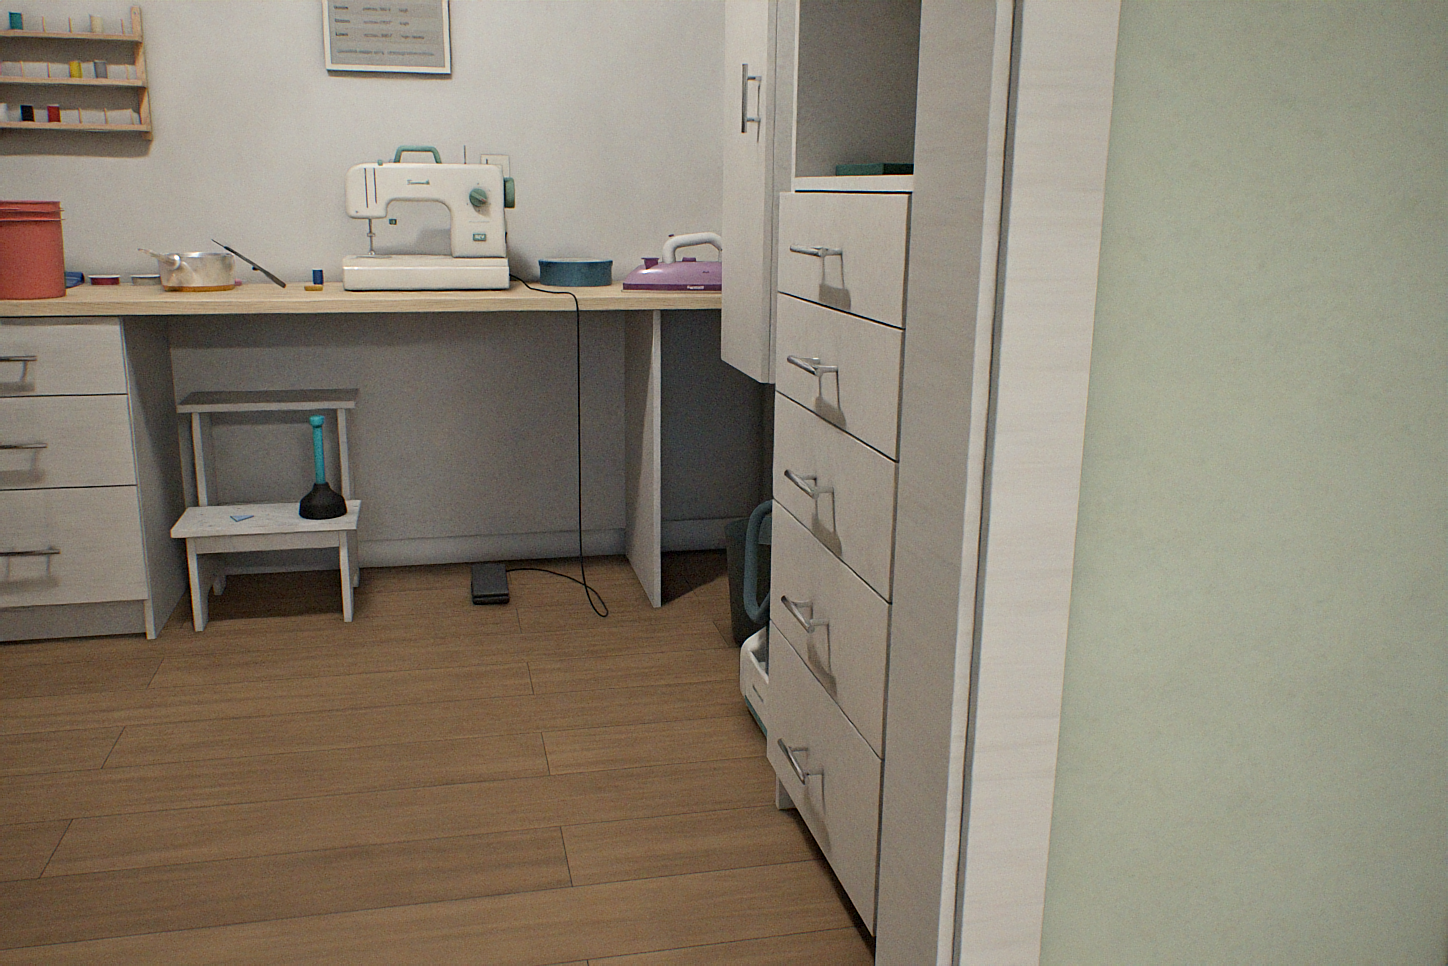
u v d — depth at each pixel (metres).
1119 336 0.795
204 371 3.082
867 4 1.758
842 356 1.559
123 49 2.894
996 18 0.729
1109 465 0.816
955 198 0.794
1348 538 0.872
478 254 2.896
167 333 3.026
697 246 3.299
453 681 2.551
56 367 2.575
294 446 3.173
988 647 0.815
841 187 1.590
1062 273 0.763
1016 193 0.744
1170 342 0.804
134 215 2.983
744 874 1.845
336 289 2.900
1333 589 0.880
